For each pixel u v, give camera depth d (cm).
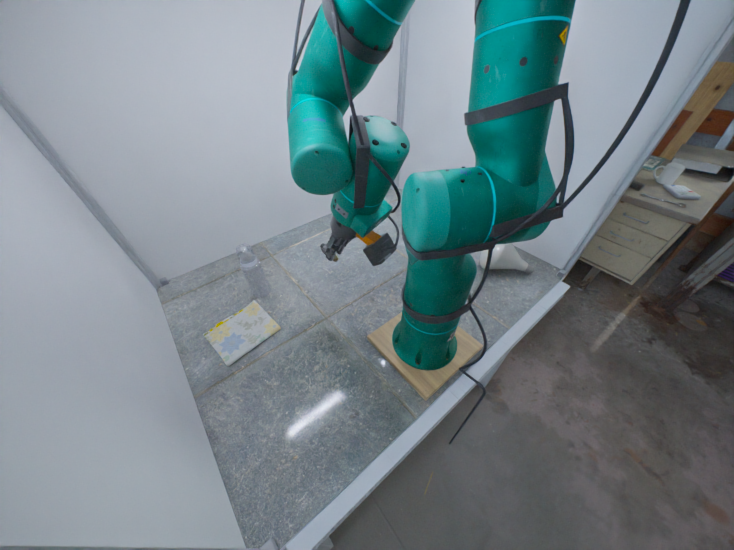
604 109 62.8
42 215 40.8
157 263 82.4
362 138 39.8
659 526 105.3
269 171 88.5
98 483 23.3
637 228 150.2
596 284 196.3
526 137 33.6
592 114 64.7
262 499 47.6
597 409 136.0
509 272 86.8
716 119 183.6
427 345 58.1
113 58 55.8
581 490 113.5
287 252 96.2
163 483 32.1
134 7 54.0
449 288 45.3
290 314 76.5
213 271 89.8
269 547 42.0
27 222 35.8
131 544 23.0
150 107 63.1
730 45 169.7
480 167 38.7
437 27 82.9
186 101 66.5
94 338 35.5
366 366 64.9
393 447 53.1
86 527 20.1
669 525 105.4
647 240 149.1
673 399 138.7
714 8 46.6
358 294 81.4
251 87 73.2
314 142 39.8
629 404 137.4
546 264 89.2
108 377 33.6
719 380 145.2
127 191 68.8
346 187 49.3
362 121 42.7
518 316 74.5
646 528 104.9
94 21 52.0
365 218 53.6
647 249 150.8
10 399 20.1
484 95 33.5
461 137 93.1
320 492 48.1
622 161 64.4
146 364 46.4
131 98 60.5
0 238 29.0
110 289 49.8
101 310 41.8
